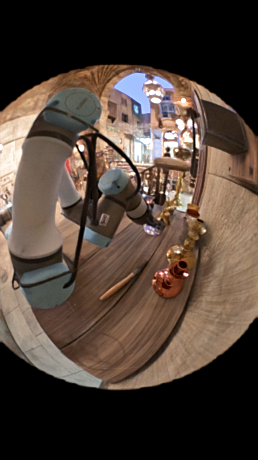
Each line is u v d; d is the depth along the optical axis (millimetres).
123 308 203
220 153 225
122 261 327
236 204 133
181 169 175
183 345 63
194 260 287
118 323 169
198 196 1051
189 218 367
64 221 541
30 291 76
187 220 373
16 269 78
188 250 282
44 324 131
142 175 1505
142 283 259
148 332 141
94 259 335
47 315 158
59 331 128
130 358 81
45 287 92
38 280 82
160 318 168
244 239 84
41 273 88
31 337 286
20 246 76
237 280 66
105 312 194
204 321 79
